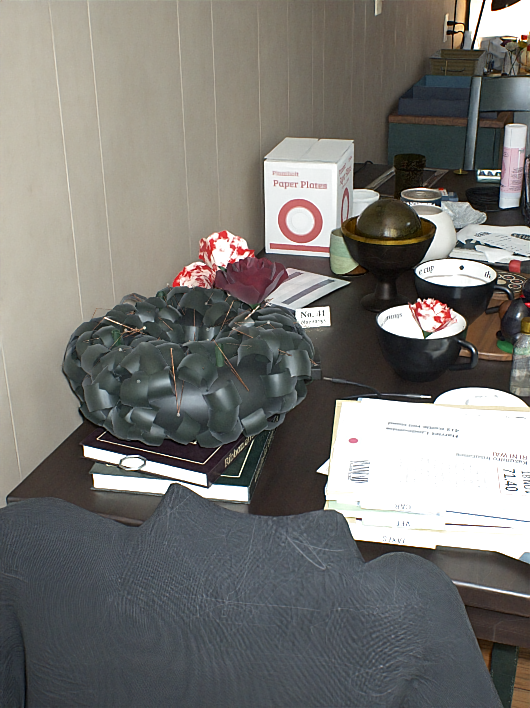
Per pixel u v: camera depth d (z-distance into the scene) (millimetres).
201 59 1719
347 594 714
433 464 1147
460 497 1083
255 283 1258
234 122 1913
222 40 1802
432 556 1101
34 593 796
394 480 1117
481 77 2879
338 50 2596
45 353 1326
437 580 721
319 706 742
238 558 737
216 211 1878
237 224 2001
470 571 1076
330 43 2512
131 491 1231
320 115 2503
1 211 1185
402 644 702
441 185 2552
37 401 1321
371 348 1621
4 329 1222
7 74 1163
